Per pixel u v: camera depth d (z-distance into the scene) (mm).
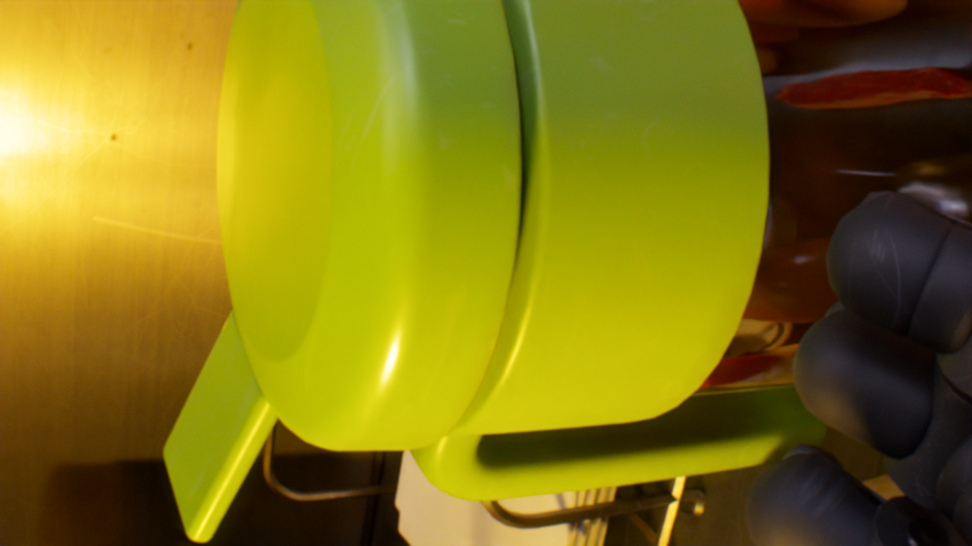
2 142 474
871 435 150
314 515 586
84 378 516
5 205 481
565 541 382
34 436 514
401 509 495
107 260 506
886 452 151
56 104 479
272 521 577
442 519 462
